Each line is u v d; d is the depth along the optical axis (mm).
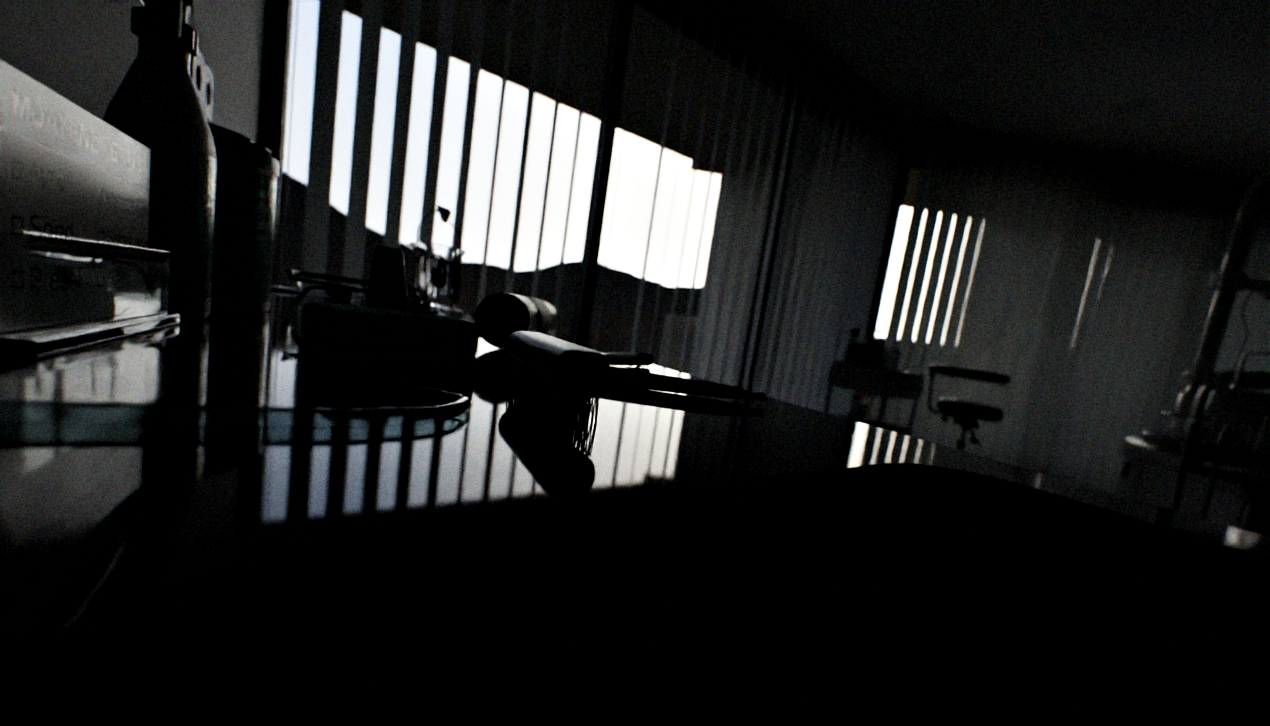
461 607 110
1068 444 3868
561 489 132
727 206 5265
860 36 2675
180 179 331
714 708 170
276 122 1555
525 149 1952
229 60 1025
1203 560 175
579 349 207
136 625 66
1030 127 3378
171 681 71
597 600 133
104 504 91
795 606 192
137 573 73
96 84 453
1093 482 3862
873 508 219
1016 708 215
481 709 116
